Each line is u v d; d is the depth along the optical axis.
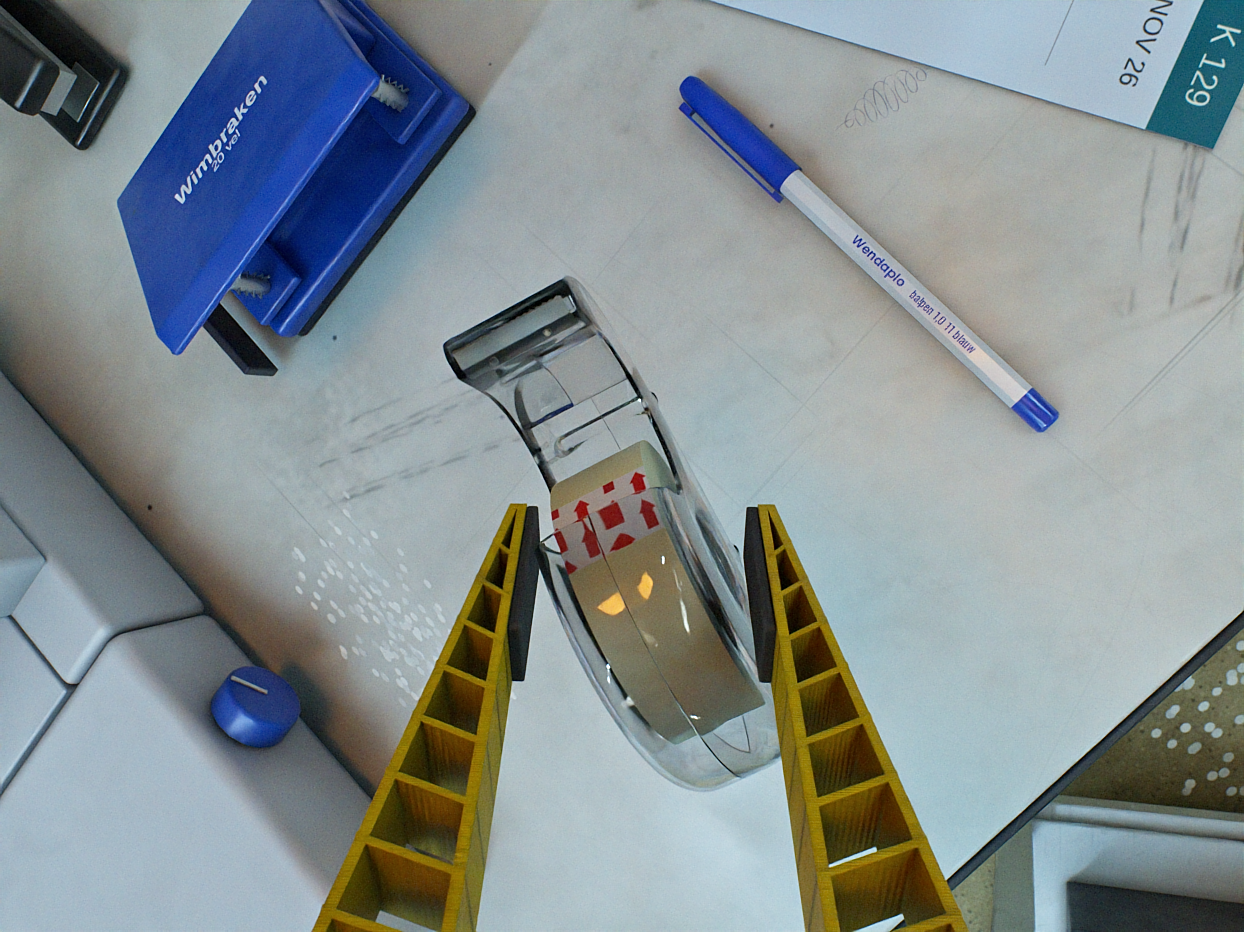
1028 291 0.297
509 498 0.356
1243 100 0.278
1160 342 0.286
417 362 0.368
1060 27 0.292
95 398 0.420
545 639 0.353
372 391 0.375
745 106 0.325
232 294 0.395
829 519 0.319
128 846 0.351
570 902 0.352
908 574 0.311
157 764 0.346
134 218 0.341
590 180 0.343
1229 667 1.059
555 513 0.188
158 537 0.410
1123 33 0.286
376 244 0.373
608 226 0.342
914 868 0.126
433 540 0.367
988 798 0.304
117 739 0.352
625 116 0.339
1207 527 0.283
